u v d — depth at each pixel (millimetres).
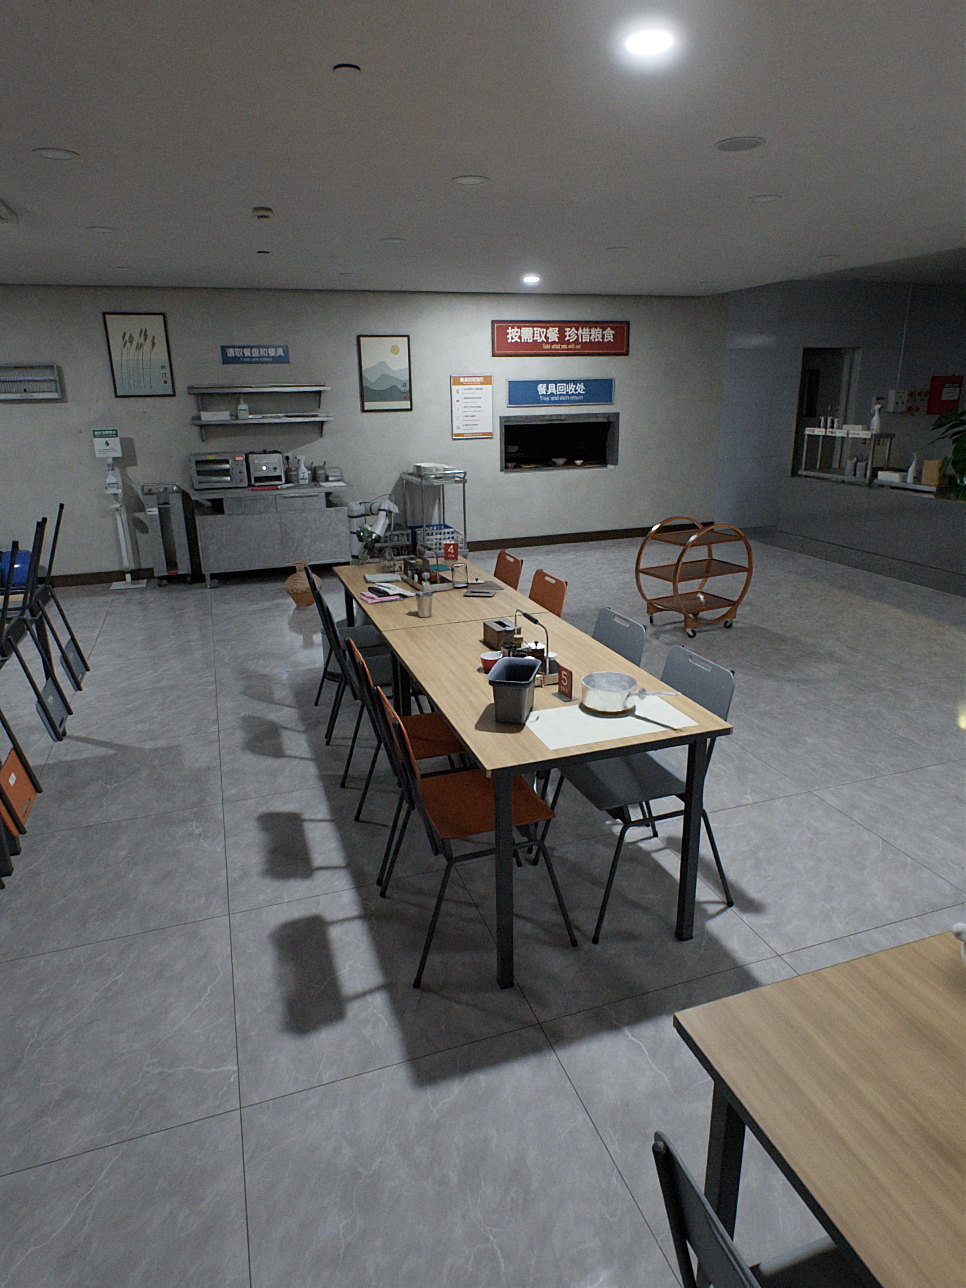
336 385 7560
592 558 8024
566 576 7292
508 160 3244
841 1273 1147
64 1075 2051
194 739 4022
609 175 3509
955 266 7991
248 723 4203
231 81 2360
